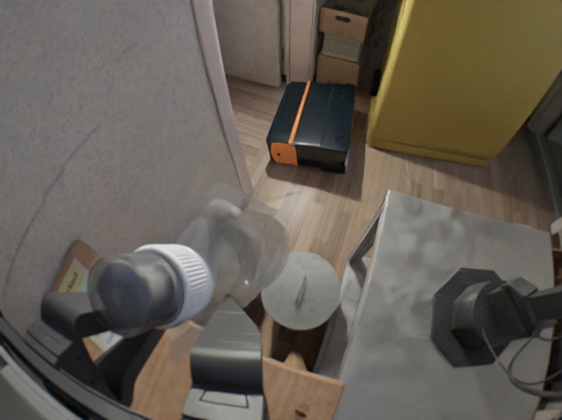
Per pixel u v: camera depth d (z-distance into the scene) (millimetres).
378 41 2390
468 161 1452
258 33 1514
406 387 307
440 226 525
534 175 1468
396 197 568
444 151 1441
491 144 1318
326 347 726
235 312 86
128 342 69
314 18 1401
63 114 288
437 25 930
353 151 1490
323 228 1171
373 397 296
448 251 486
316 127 1289
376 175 1393
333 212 1230
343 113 1345
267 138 1260
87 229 364
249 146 1447
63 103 284
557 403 370
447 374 317
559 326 763
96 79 338
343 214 1227
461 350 341
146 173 520
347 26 1448
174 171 626
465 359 328
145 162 510
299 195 1275
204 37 580
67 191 313
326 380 261
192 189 732
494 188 1383
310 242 1120
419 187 1360
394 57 1081
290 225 1166
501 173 1462
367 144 1533
